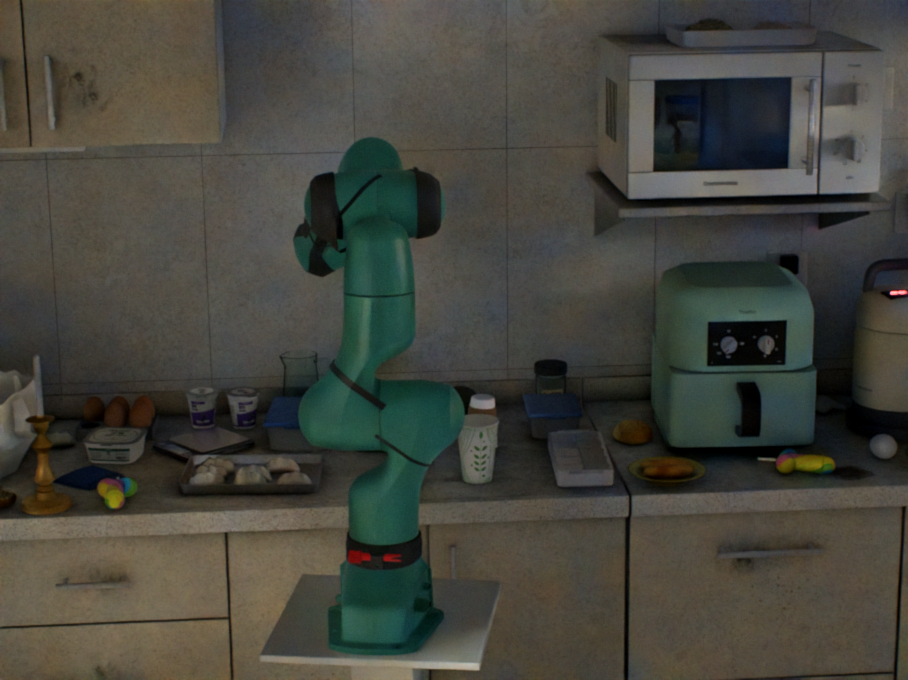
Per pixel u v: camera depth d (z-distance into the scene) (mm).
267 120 3742
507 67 3753
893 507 3433
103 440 3568
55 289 3795
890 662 3512
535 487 3410
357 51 3722
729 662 3486
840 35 3655
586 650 3458
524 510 3354
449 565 3395
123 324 3824
